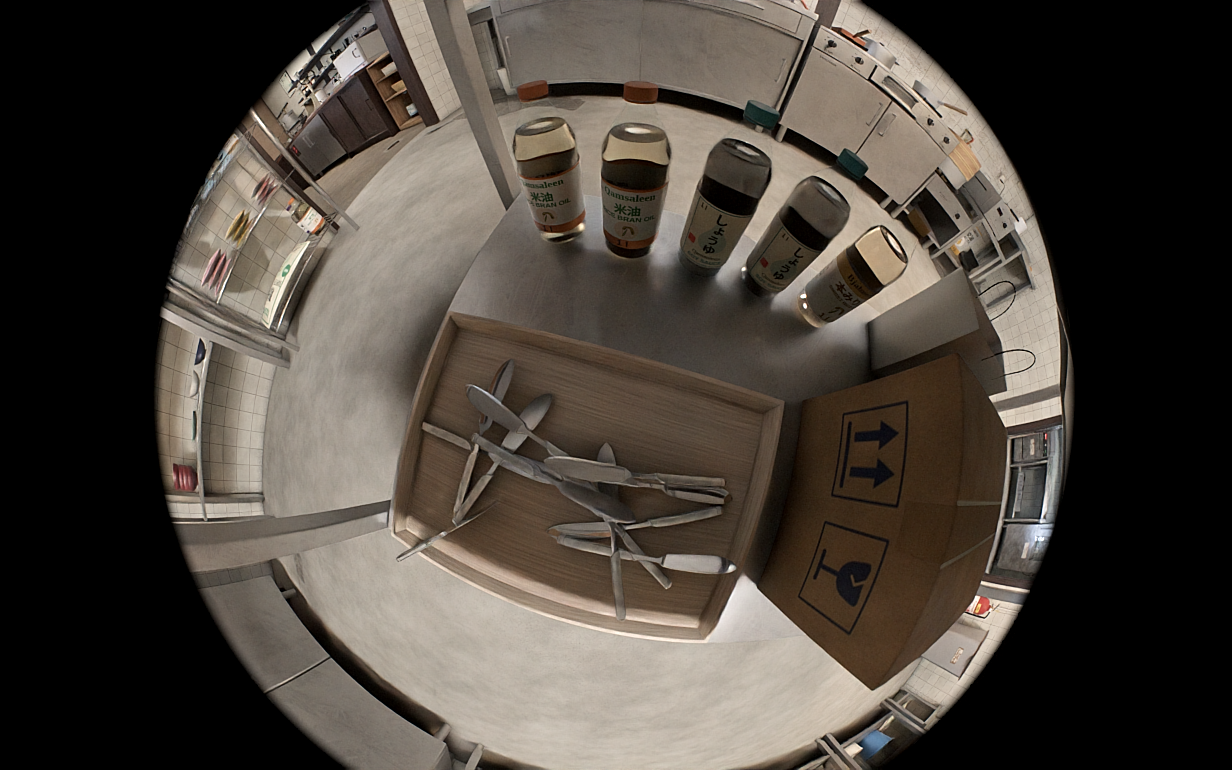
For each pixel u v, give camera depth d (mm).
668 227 395
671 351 352
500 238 393
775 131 828
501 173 347
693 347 353
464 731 294
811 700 316
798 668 379
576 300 367
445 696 349
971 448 69
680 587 222
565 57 564
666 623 214
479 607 448
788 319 364
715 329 359
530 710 366
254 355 346
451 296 593
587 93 873
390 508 307
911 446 130
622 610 190
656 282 372
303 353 577
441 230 645
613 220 302
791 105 527
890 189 584
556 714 366
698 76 591
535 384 262
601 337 356
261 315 407
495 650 421
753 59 383
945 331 167
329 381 553
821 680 344
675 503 240
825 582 174
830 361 352
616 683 405
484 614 445
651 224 306
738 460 247
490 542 231
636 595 221
